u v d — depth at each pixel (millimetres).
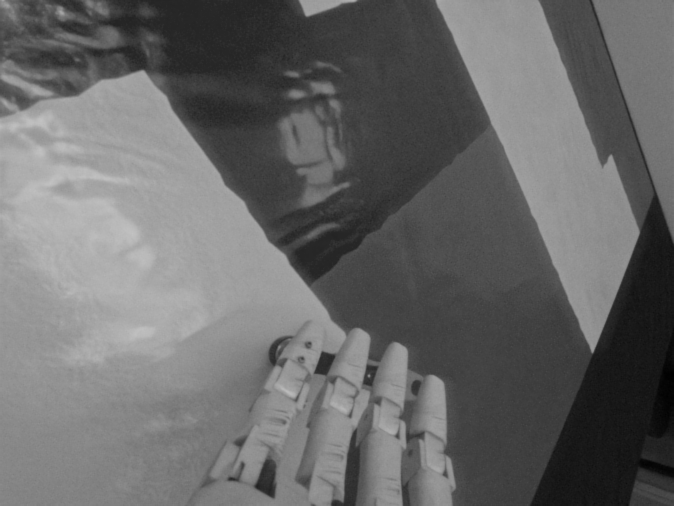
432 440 134
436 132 296
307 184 220
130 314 161
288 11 225
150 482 159
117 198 163
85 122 159
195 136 185
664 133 562
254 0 212
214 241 185
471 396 289
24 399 139
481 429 292
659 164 589
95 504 148
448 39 318
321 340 139
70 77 157
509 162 356
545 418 348
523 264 352
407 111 278
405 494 241
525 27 402
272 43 216
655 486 1275
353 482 219
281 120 214
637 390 486
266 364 195
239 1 206
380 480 105
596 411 412
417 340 261
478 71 340
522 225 358
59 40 156
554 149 414
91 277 154
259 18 213
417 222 273
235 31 203
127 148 167
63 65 156
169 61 181
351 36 253
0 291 138
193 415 172
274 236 205
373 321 239
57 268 148
